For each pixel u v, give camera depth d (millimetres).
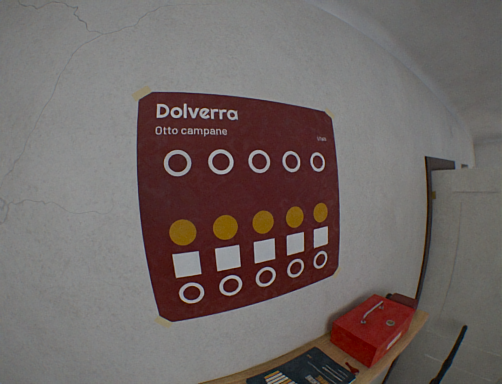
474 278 503
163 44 300
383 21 533
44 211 225
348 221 476
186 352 310
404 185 624
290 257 401
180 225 317
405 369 715
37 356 173
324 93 452
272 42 395
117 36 263
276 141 390
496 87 643
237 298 354
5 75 167
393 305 408
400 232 613
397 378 739
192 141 326
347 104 488
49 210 229
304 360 359
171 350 298
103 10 241
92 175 262
